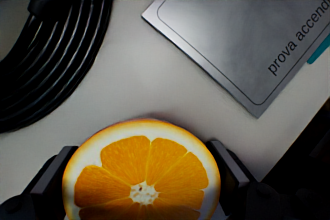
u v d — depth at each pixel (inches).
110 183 2.88
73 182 2.78
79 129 4.36
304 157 35.58
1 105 4.00
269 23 3.88
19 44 3.51
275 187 49.15
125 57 4.12
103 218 2.99
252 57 4.00
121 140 2.78
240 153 4.56
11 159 4.46
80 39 3.78
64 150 3.42
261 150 4.56
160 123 2.81
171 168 2.99
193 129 4.42
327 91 4.35
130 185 2.95
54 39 3.81
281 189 48.54
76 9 3.76
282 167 48.18
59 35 3.76
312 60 4.18
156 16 3.82
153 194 3.04
